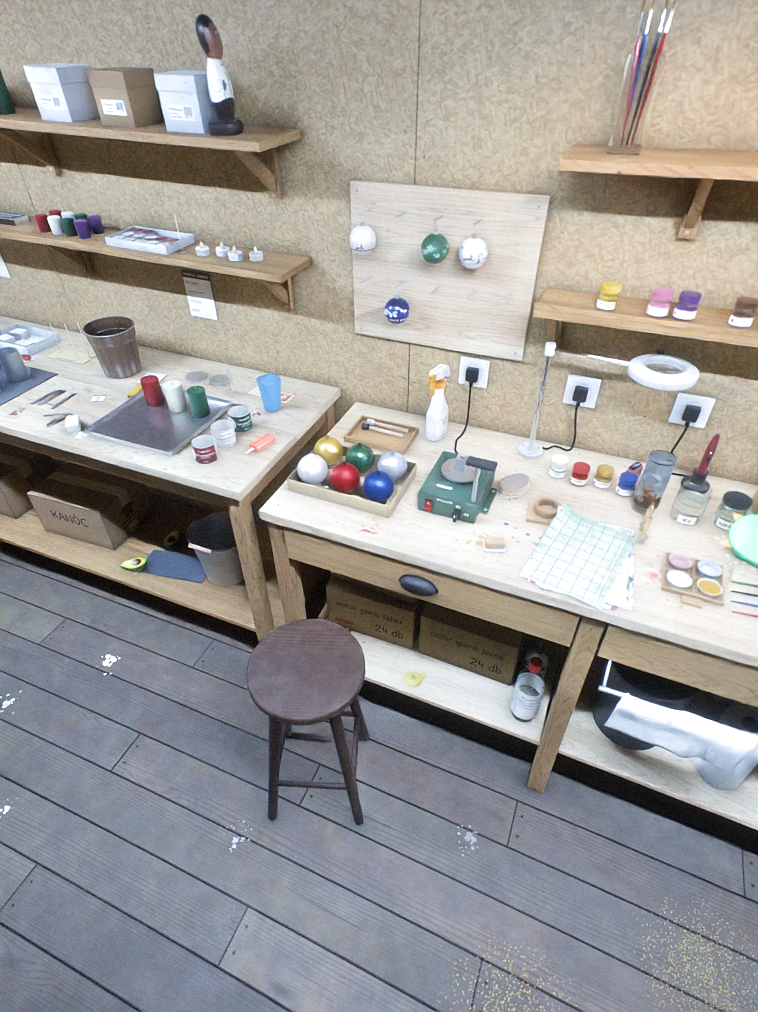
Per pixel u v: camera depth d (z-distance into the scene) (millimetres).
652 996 1443
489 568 1335
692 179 1233
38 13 1582
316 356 1875
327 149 1485
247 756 1894
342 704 1387
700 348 1416
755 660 1156
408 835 1710
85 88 1559
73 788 1828
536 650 1721
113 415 1775
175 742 1934
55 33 1595
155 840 1710
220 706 2030
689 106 1169
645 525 1362
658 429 1574
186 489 1618
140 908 1585
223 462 1594
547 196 1343
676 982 1463
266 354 1952
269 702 1393
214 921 1559
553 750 1637
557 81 1225
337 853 1677
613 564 1328
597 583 1284
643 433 1597
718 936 1532
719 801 1537
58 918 1574
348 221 1572
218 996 1446
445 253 1445
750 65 1105
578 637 1333
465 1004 1430
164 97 1411
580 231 1368
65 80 1506
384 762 1873
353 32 1318
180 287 1929
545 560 1340
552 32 1185
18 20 1616
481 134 1332
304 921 1556
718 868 1647
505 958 1495
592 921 1554
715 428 1514
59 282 2136
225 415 1781
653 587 1287
